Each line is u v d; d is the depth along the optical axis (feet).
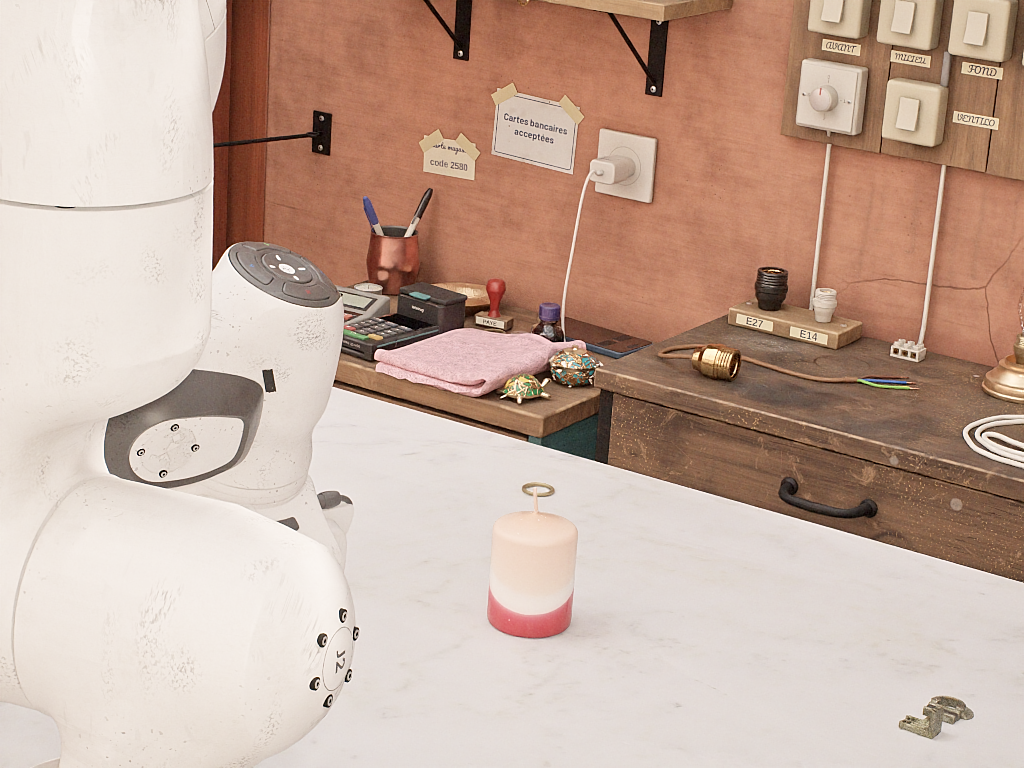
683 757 5.506
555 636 6.124
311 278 4.345
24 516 3.235
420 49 10.151
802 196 9.249
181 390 4.160
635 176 9.636
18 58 2.947
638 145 9.595
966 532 7.902
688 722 5.686
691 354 8.830
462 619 6.190
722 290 9.560
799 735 5.657
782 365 8.770
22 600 3.197
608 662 5.990
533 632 6.087
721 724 5.687
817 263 9.238
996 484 7.768
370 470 7.234
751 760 5.514
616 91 9.630
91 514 3.233
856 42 8.901
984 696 5.940
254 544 3.182
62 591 3.177
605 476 7.319
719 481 8.423
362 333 9.300
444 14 10.035
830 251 9.234
